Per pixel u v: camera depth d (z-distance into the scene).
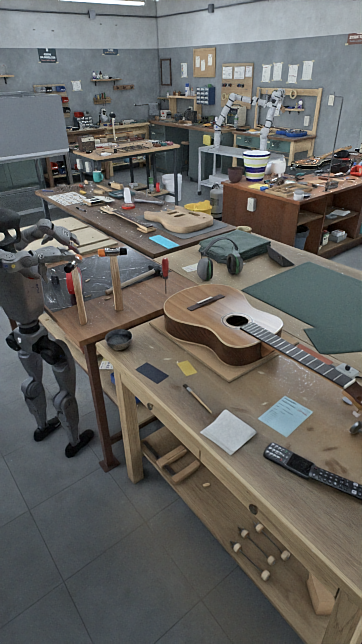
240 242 2.363
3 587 1.676
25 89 6.652
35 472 2.134
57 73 6.840
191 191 6.764
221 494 1.752
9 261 1.399
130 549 1.786
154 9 7.379
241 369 1.454
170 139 7.548
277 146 5.779
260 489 1.059
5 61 6.343
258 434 1.214
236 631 1.528
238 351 1.423
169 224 2.696
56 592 1.653
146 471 2.119
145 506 1.954
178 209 2.963
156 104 8.043
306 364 1.309
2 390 2.682
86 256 2.388
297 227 4.060
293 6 5.421
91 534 1.847
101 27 6.967
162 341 1.634
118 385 1.730
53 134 5.115
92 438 2.316
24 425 2.415
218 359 1.506
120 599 1.625
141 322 1.861
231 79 6.572
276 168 4.198
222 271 2.173
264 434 1.213
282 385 1.395
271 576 1.476
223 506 1.705
